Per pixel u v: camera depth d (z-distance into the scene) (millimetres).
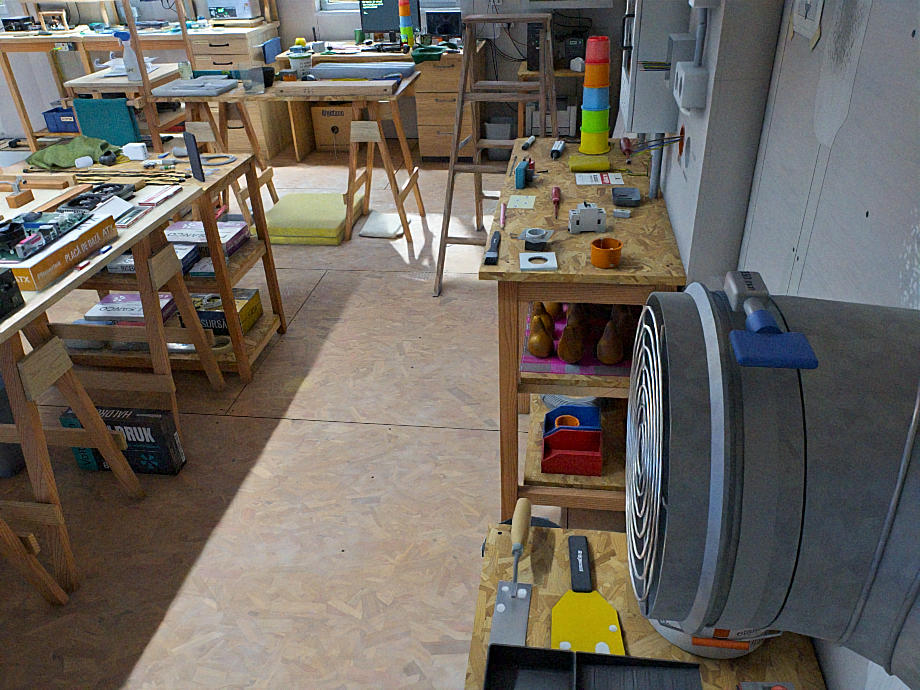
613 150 2329
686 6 1599
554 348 1908
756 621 293
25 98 6009
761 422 263
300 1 5312
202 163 2594
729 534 264
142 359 2767
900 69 782
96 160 2662
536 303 1917
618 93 5349
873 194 838
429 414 2544
